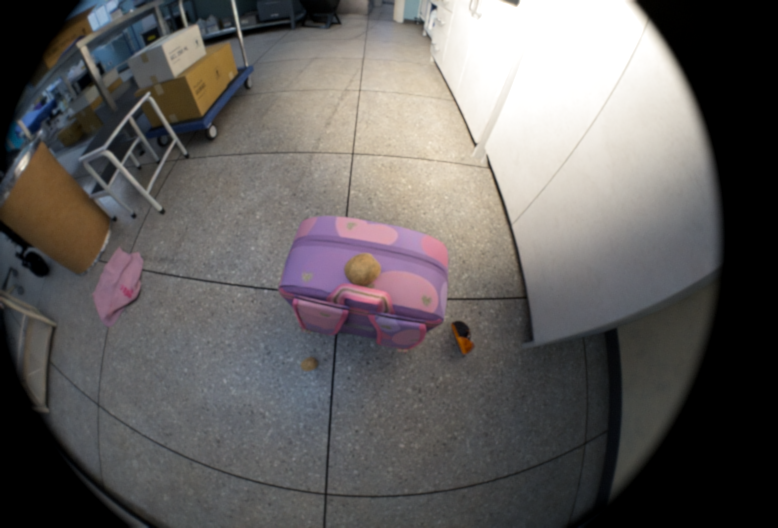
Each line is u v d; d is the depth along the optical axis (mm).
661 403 255
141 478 365
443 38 1333
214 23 2171
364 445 552
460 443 542
